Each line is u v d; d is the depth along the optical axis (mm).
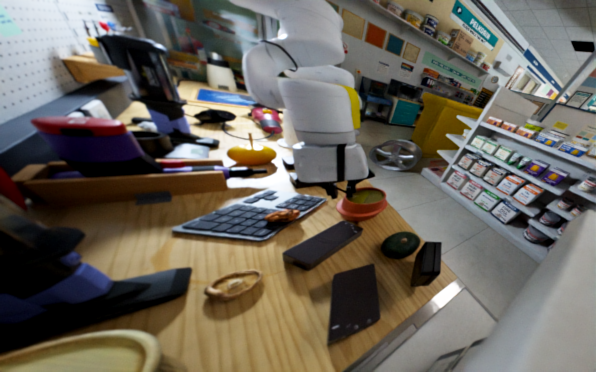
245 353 195
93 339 125
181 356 181
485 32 4133
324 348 215
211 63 861
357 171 333
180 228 282
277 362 196
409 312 275
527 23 4161
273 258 288
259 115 668
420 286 316
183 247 266
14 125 289
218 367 182
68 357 117
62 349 119
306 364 200
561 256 86
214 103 744
